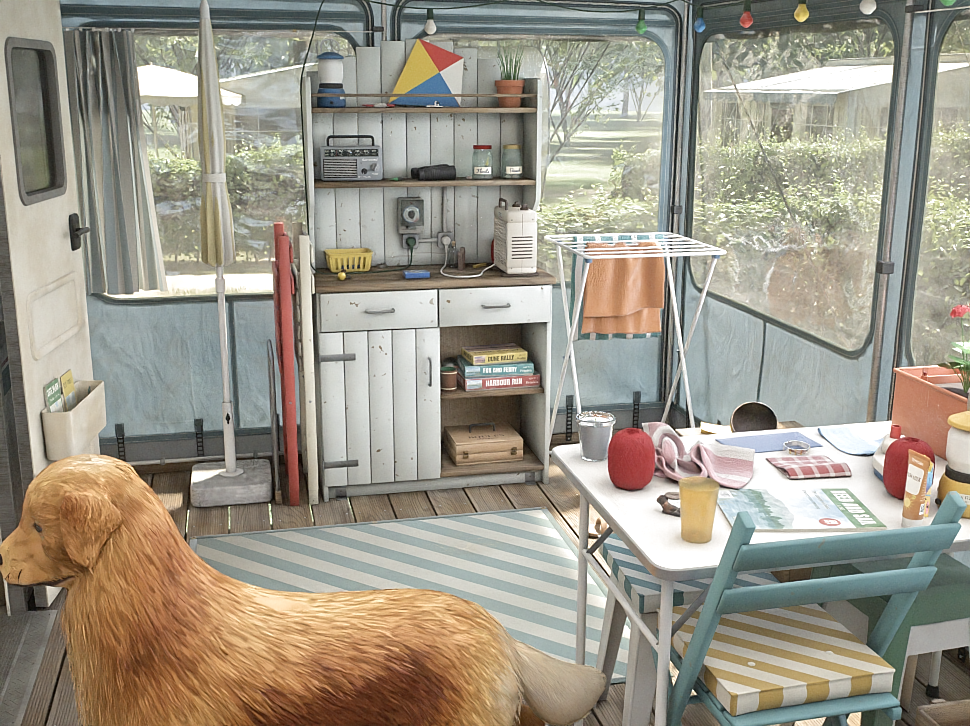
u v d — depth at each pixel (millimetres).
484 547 3655
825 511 2079
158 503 1937
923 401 2445
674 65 4414
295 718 1973
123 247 3997
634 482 2177
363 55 4058
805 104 17467
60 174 3360
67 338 3380
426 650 2056
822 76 19488
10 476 3074
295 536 3737
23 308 3030
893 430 2310
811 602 1837
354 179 4073
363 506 4015
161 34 3970
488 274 4095
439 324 3974
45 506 1851
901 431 2533
